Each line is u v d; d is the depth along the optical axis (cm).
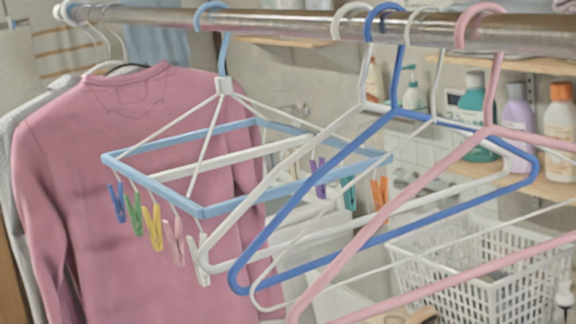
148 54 345.8
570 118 191.1
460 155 60.0
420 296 60.9
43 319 156.5
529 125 203.1
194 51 397.9
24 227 136.3
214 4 99.9
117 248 145.1
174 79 142.4
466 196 259.2
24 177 130.9
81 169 139.4
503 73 230.0
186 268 150.9
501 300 189.8
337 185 303.5
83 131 135.9
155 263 148.1
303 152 72.7
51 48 324.6
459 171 218.7
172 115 142.4
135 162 142.5
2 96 354.8
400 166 287.6
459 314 201.4
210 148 149.4
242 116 149.7
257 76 370.4
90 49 333.0
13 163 130.9
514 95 203.4
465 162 223.7
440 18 61.6
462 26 57.7
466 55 206.0
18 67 356.0
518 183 82.6
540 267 194.8
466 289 213.2
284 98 352.6
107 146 140.0
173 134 143.7
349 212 300.3
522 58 190.9
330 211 298.4
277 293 161.1
